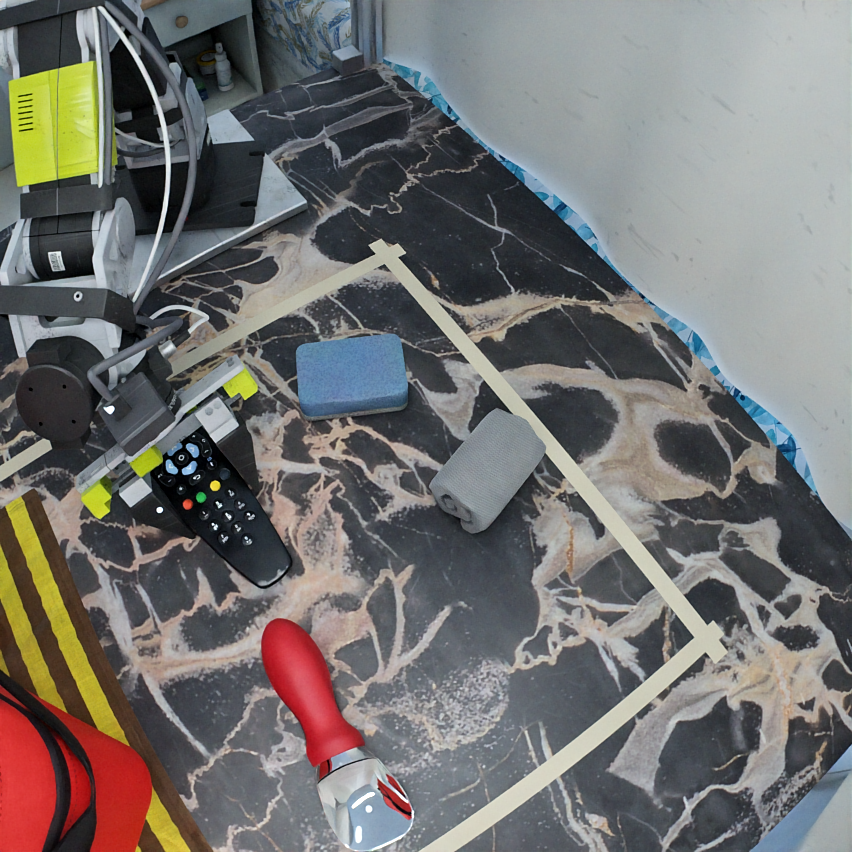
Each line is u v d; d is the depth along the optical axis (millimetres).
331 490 610
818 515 608
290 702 497
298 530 593
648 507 610
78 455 617
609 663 548
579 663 548
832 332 532
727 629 560
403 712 528
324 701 497
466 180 781
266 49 1732
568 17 586
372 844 467
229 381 551
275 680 502
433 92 1218
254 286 706
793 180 490
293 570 577
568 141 701
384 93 853
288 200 743
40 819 309
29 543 575
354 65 865
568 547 592
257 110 836
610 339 688
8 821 278
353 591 571
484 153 803
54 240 436
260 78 1751
